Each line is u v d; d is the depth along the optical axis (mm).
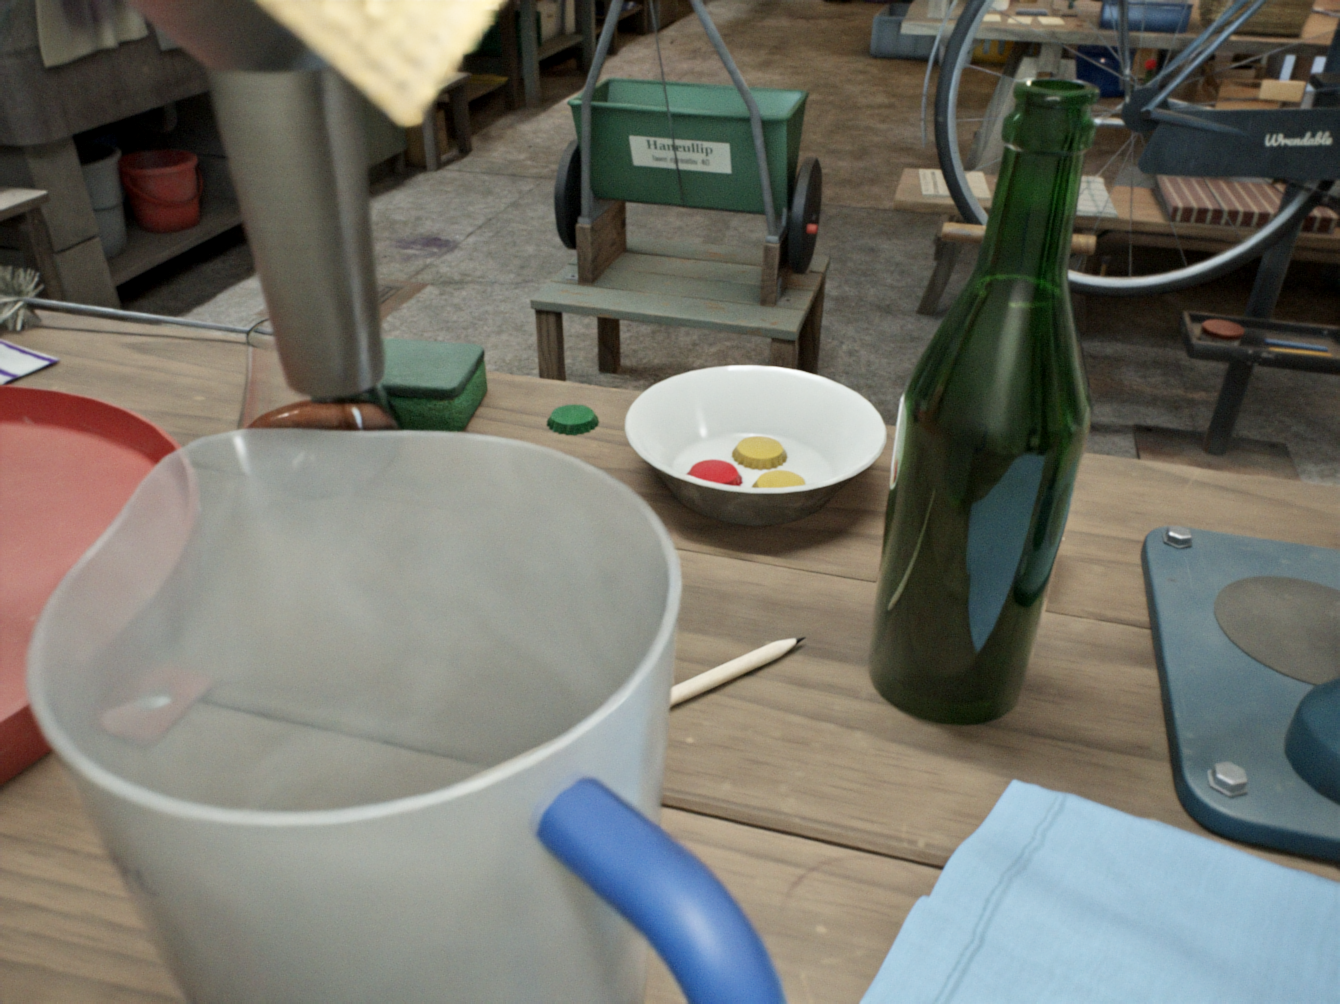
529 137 4625
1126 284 1936
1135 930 344
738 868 381
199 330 2863
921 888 374
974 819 401
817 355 2505
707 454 621
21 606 488
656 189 2176
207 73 158
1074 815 400
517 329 2889
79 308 759
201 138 3341
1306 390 2621
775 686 461
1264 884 374
